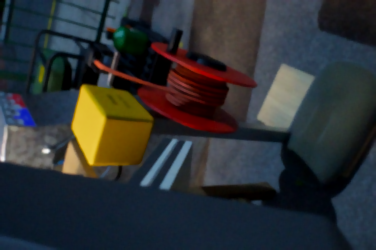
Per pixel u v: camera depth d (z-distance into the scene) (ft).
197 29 5.093
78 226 0.179
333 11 3.203
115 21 7.933
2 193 0.200
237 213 0.202
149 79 5.553
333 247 0.180
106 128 1.601
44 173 0.226
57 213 0.188
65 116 3.991
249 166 3.960
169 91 1.981
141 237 0.175
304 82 3.357
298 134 3.015
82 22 10.212
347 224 2.922
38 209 0.189
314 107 2.912
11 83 18.598
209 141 4.626
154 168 0.328
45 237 0.168
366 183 2.815
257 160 3.863
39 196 0.201
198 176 4.769
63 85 5.159
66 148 3.294
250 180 3.929
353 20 3.023
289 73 3.520
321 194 3.162
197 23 5.106
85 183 0.219
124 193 0.212
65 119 4.004
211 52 4.756
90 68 5.100
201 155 4.669
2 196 0.197
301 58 3.476
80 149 2.131
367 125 2.640
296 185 3.401
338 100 2.739
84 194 0.207
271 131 2.907
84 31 9.955
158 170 0.324
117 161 1.744
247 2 4.223
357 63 2.736
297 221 0.200
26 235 0.168
